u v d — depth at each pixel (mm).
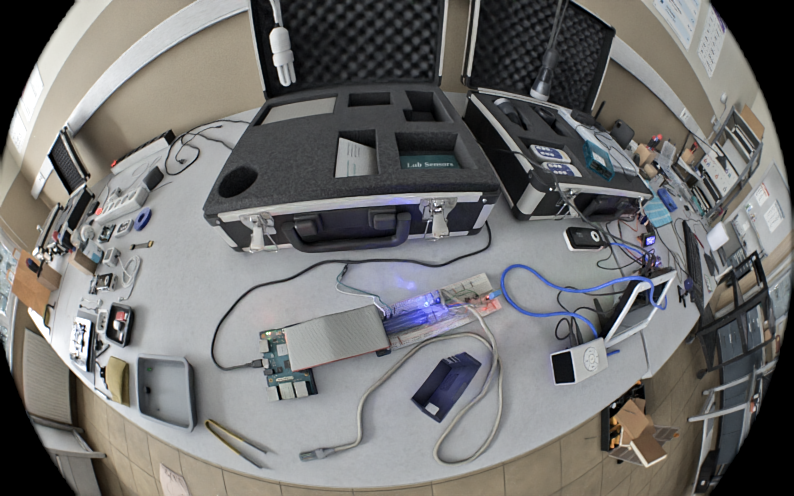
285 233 258
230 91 542
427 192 256
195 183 407
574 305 282
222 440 170
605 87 553
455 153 327
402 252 325
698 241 383
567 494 458
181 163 454
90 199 401
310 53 361
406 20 322
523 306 285
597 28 256
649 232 364
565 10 230
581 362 194
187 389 184
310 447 189
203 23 277
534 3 261
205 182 407
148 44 220
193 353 229
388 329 257
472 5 291
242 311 270
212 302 272
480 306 276
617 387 204
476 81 455
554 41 311
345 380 236
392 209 259
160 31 213
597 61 344
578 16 252
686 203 521
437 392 217
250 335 254
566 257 327
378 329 236
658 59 290
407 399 226
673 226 404
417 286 299
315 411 214
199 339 241
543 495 495
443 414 150
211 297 276
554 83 434
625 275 308
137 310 244
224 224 245
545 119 425
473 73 439
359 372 242
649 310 217
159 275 285
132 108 390
